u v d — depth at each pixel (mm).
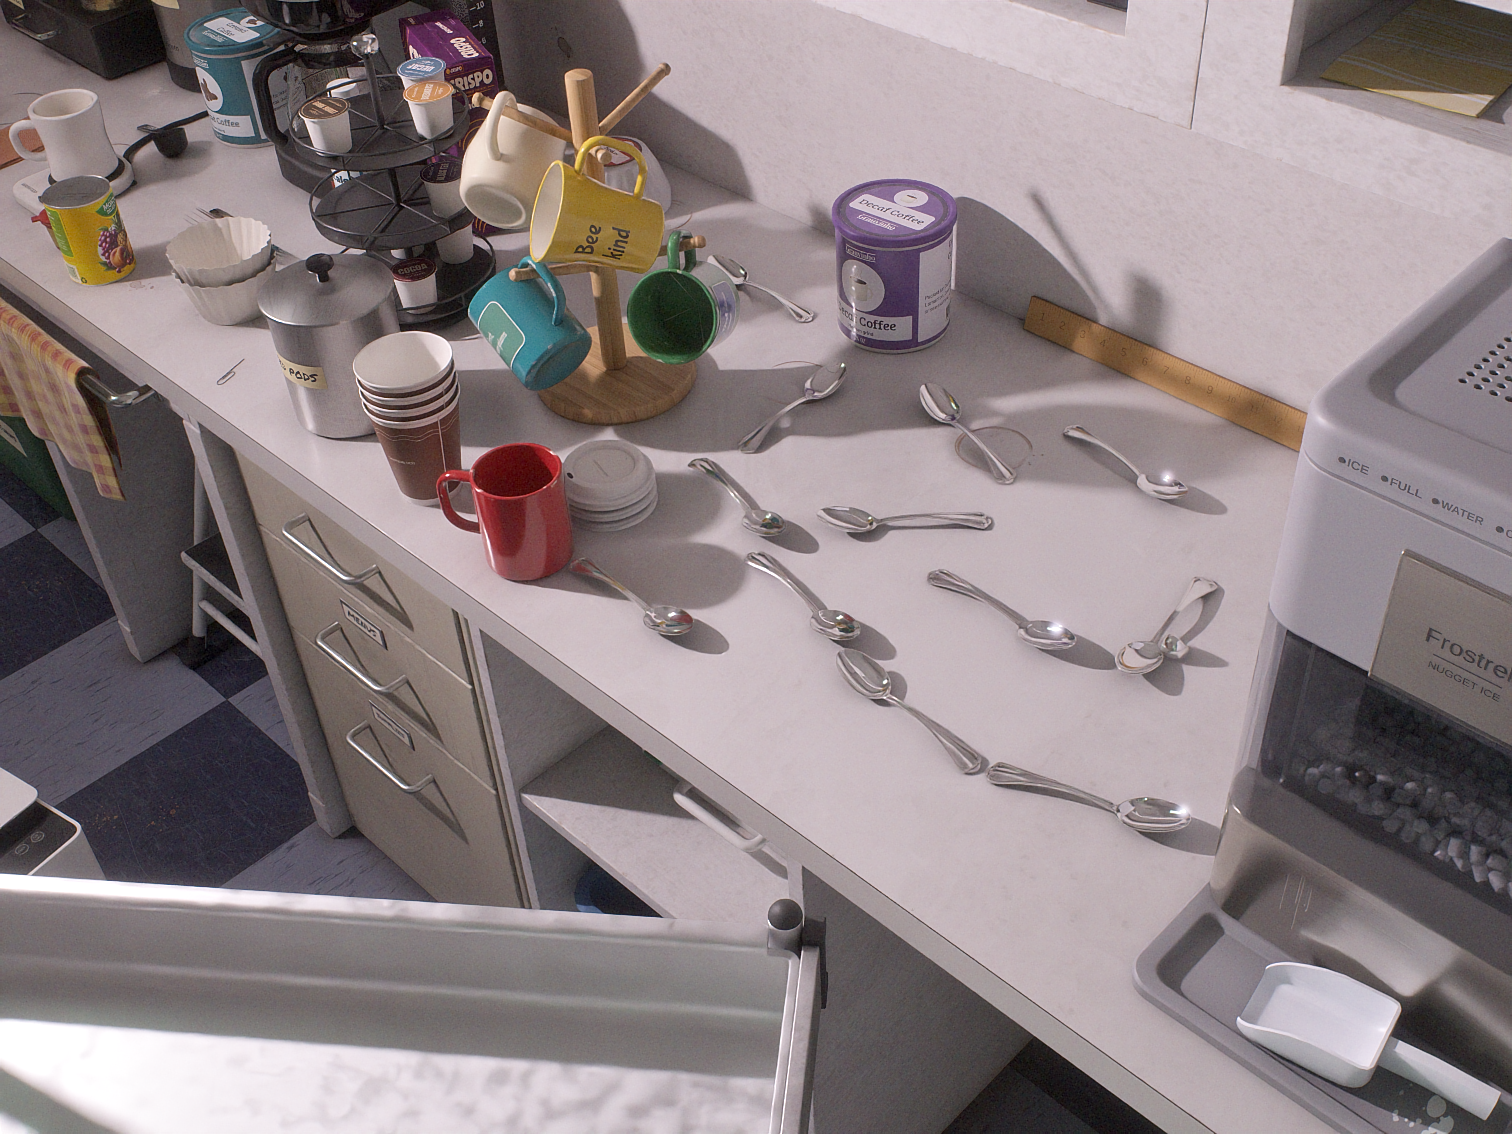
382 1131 1192
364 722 2014
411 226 1756
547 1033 1246
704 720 1355
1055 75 1192
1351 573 933
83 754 2450
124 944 1282
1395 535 898
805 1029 1148
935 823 1263
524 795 1766
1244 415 1610
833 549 1508
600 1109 1197
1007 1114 1943
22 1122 1211
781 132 1902
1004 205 1713
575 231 1465
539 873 1869
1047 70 1195
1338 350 1511
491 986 1262
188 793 2382
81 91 2057
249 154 2152
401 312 1797
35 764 2439
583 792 1765
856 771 1306
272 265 1826
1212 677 1365
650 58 2003
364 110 1765
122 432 2380
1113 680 1368
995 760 1308
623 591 1461
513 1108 1201
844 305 1736
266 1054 1244
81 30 2308
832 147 1854
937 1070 1825
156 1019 1272
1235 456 1583
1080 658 1389
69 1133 1202
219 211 2032
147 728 2484
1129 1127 1923
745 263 1891
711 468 1595
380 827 2205
